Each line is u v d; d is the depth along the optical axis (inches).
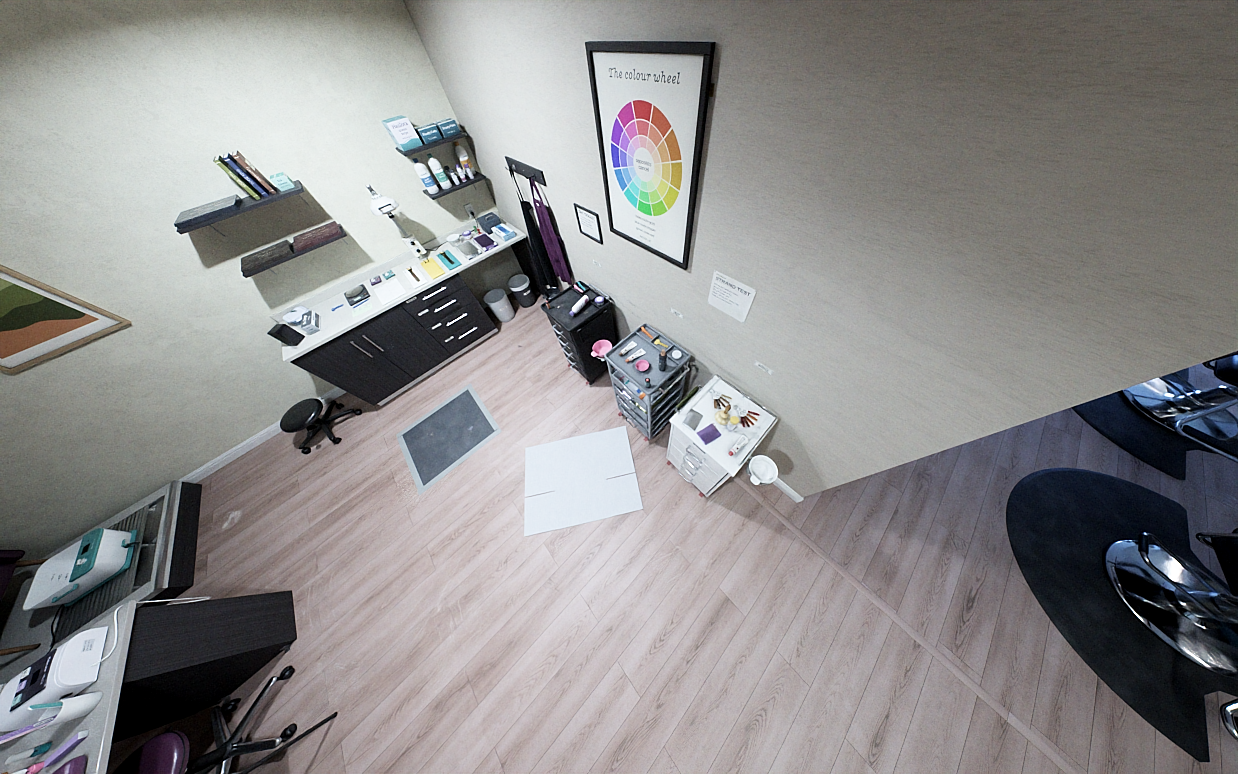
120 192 57.00
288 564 76.17
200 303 72.88
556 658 60.98
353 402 107.64
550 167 65.37
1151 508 66.36
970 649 56.06
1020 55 17.09
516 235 103.73
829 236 31.48
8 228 51.23
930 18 18.61
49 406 65.13
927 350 30.97
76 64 47.71
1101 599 58.09
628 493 79.76
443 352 108.51
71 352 63.29
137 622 48.76
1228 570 48.08
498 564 72.41
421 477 87.78
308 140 70.35
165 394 77.43
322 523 81.95
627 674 58.61
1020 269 22.40
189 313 72.50
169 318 70.63
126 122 53.49
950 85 19.65
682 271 53.68
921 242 25.97
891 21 19.83
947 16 18.11
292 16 59.30
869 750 49.90
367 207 85.36
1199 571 58.23
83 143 51.78
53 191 52.27
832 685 55.05
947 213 23.59
